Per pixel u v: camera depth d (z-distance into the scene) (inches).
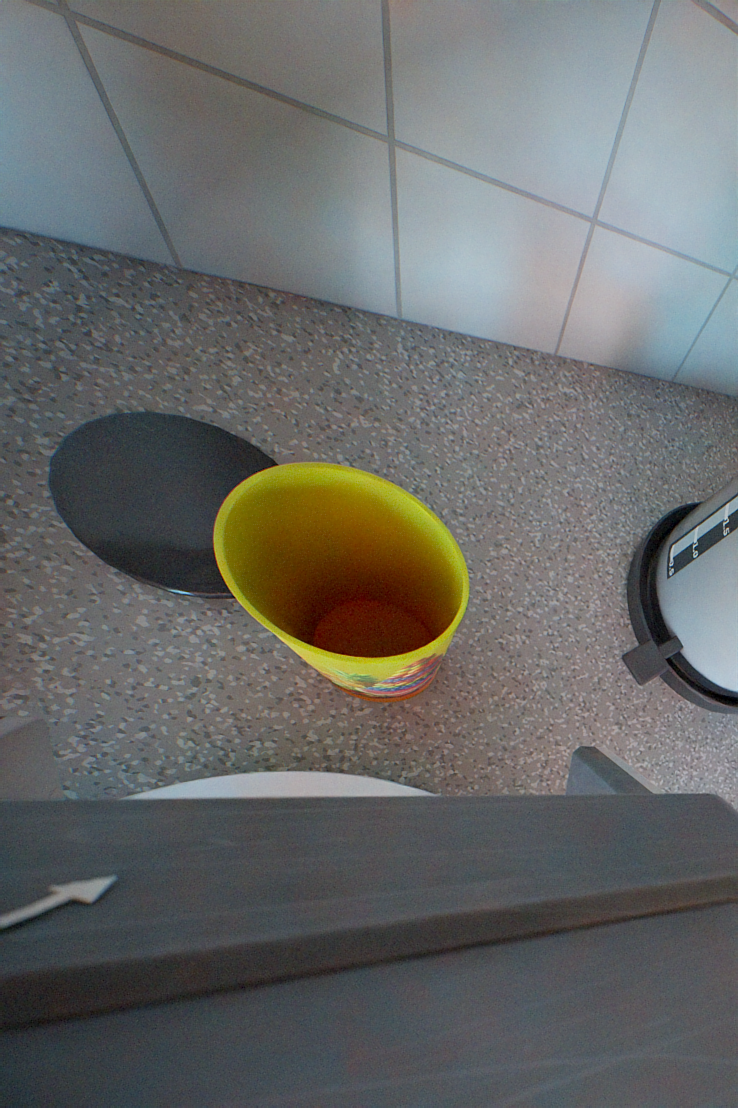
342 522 8.86
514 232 11.10
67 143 8.24
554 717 14.07
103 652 9.51
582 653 14.60
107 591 9.57
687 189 11.05
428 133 9.15
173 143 8.52
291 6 7.41
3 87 7.53
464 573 8.57
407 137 9.14
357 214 10.11
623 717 15.20
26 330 9.18
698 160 10.56
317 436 11.45
